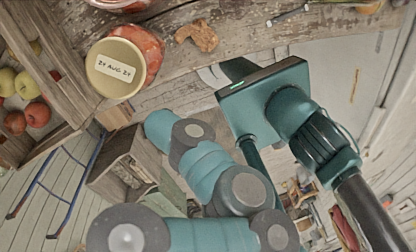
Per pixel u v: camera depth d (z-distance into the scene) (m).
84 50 0.246
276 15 0.203
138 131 1.356
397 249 0.081
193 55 0.271
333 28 0.193
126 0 0.128
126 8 0.156
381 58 0.246
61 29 0.202
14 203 0.519
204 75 1.081
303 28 0.210
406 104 0.229
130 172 1.344
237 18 0.217
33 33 0.143
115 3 0.128
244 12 0.208
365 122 0.414
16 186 0.559
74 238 0.800
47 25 0.168
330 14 0.174
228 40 0.248
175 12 0.214
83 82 0.252
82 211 0.957
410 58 0.154
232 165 0.055
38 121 0.276
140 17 0.216
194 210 2.686
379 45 0.233
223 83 1.124
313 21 0.195
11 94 0.231
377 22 0.148
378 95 0.310
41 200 0.685
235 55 0.269
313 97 0.780
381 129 0.329
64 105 0.200
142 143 1.365
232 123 0.477
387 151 0.421
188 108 1.332
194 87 1.196
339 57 0.444
